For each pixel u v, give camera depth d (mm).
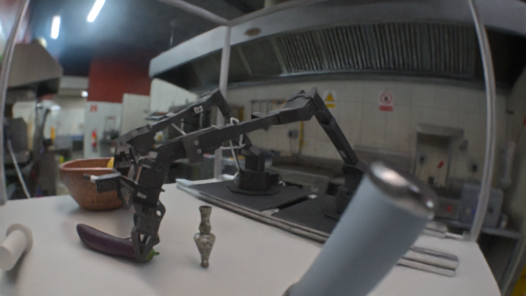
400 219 150
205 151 386
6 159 1086
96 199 568
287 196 844
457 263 314
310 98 458
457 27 949
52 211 542
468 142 1301
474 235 458
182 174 3819
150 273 368
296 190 955
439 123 1488
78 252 376
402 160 1738
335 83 2154
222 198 771
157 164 370
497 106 1034
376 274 171
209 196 878
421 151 1635
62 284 265
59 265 311
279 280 388
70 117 6558
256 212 720
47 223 458
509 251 711
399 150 1782
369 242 169
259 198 793
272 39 2107
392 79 1700
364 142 2014
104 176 355
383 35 1436
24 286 215
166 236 533
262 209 672
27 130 1292
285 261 460
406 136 1725
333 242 207
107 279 319
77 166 692
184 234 558
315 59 2064
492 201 796
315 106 467
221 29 1942
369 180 180
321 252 226
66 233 438
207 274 393
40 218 474
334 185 1565
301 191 941
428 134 1575
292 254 492
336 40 1743
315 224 565
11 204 499
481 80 1042
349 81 2049
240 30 1783
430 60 1306
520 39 477
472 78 1102
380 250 163
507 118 969
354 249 179
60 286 258
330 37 1785
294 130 2477
